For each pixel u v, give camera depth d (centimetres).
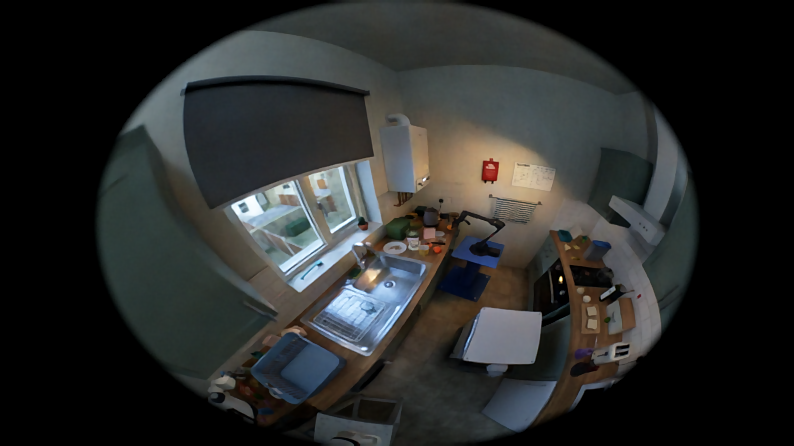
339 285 108.5
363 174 126.6
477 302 161.9
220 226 43.7
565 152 91.2
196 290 18.5
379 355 58.4
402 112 132.8
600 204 81.9
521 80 59.5
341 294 101.3
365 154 107.6
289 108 48.1
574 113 57.7
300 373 40.3
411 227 167.1
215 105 19.5
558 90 47.9
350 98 73.9
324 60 39.5
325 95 58.9
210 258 27.4
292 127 55.5
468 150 137.9
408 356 107.6
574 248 109.4
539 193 131.2
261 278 61.9
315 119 63.4
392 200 161.9
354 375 44.8
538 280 135.2
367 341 67.6
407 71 92.2
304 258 105.4
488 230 187.3
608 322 30.7
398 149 118.7
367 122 96.8
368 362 53.8
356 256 114.4
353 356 57.2
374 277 133.8
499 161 131.6
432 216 165.5
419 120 134.2
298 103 50.0
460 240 216.0
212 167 33.5
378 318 83.0
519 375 48.2
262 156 50.3
